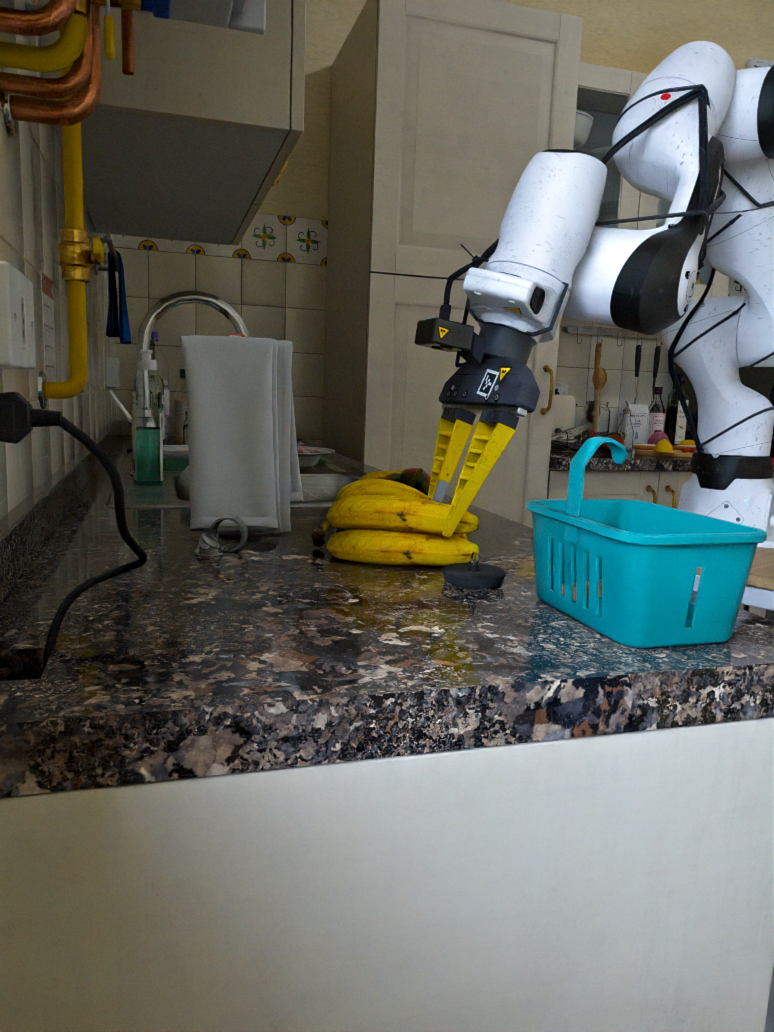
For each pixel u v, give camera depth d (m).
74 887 0.406
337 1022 0.468
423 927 0.474
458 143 2.090
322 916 0.452
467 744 0.460
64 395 0.917
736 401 1.165
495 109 2.103
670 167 0.827
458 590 0.678
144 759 0.405
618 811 0.502
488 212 2.147
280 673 0.463
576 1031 0.524
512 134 2.129
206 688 0.436
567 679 0.473
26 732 0.386
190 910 0.428
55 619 0.504
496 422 0.698
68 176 0.878
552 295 0.708
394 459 2.199
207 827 0.422
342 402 2.408
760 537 0.532
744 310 1.147
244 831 0.429
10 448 0.722
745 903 0.549
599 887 0.508
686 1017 0.552
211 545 0.776
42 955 0.408
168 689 0.432
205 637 0.524
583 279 0.768
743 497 1.179
